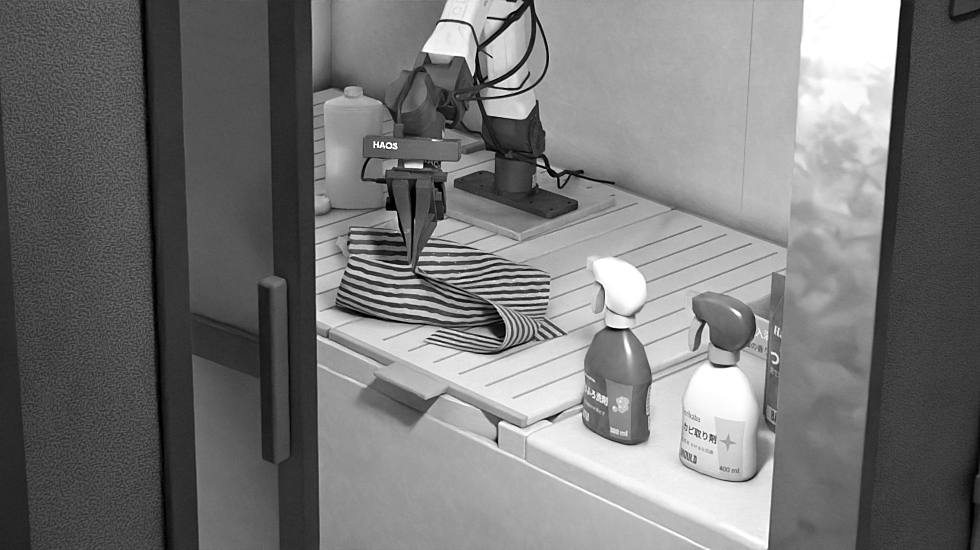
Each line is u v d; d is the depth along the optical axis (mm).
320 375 3105
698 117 3472
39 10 1574
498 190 3501
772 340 2815
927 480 2558
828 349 2434
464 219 3457
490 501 2913
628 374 2779
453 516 2975
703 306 2689
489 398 2896
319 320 3113
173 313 1720
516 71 3187
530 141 3446
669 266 3311
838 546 2494
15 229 1611
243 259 1921
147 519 1771
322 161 3699
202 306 1970
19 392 1575
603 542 2779
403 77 3065
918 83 2331
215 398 1993
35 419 1669
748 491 2707
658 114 3529
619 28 3543
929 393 2511
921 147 2367
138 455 1747
